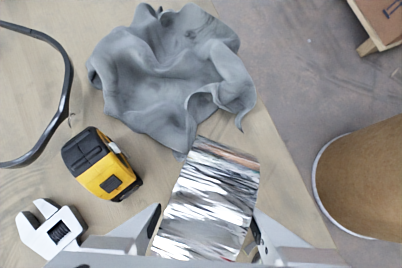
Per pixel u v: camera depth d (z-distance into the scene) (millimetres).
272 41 1133
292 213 227
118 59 218
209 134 245
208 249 112
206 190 114
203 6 275
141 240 102
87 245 85
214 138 244
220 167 122
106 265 66
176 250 117
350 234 956
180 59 228
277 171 236
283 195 231
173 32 267
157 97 250
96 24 275
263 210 229
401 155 599
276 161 237
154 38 254
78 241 221
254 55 1122
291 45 1126
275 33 1140
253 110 249
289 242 88
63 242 214
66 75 214
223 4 1181
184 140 227
